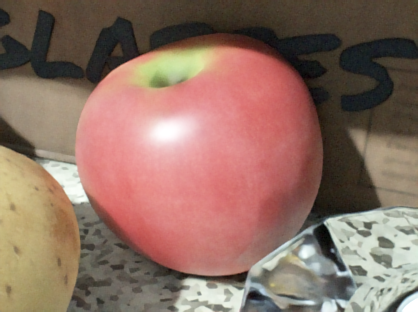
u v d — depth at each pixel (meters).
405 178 0.224
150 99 0.174
